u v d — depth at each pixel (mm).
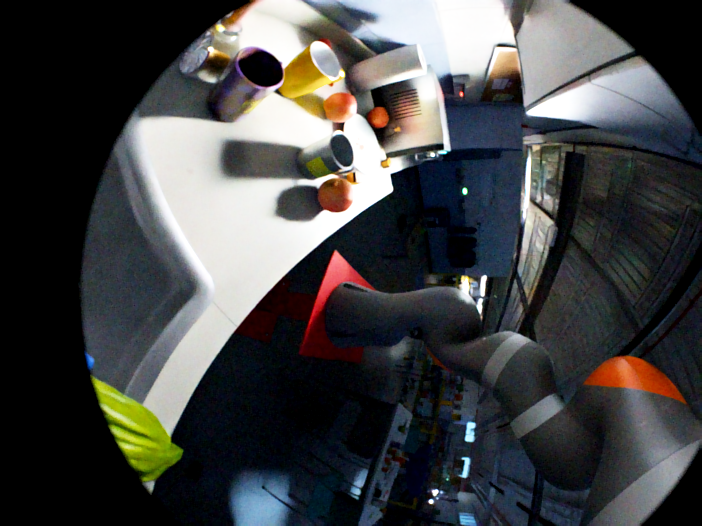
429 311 434
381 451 1099
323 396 1463
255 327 873
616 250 2071
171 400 72
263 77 88
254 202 198
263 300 722
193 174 94
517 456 4790
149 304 108
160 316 114
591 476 72
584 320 3210
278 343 1052
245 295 205
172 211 83
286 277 1124
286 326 1130
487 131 1126
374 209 2291
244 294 203
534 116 1106
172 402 72
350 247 1869
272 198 228
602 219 2016
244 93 76
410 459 2216
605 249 2380
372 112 402
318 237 351
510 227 4242
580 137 1519
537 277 6599
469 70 441
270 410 893
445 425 13065
